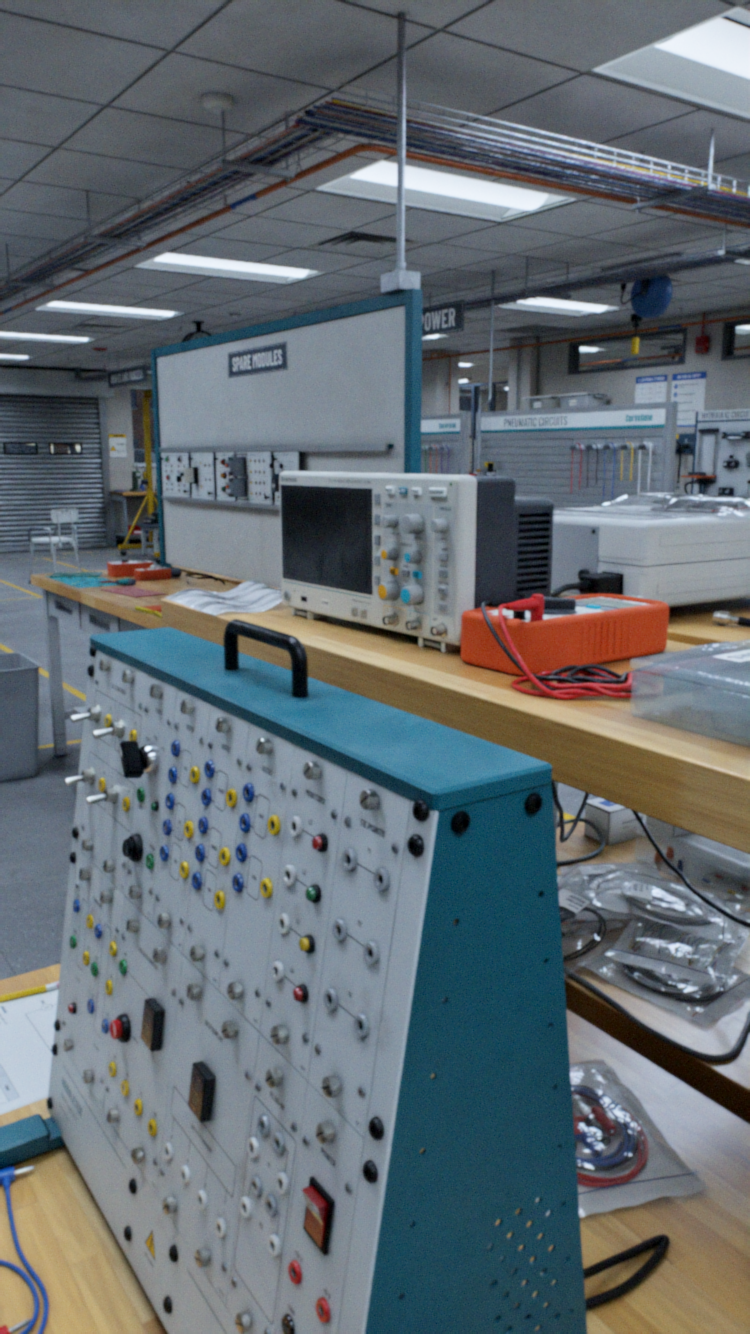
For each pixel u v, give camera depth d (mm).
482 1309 563
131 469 15540
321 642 948
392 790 505
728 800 562
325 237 5823
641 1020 1125
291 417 3672
